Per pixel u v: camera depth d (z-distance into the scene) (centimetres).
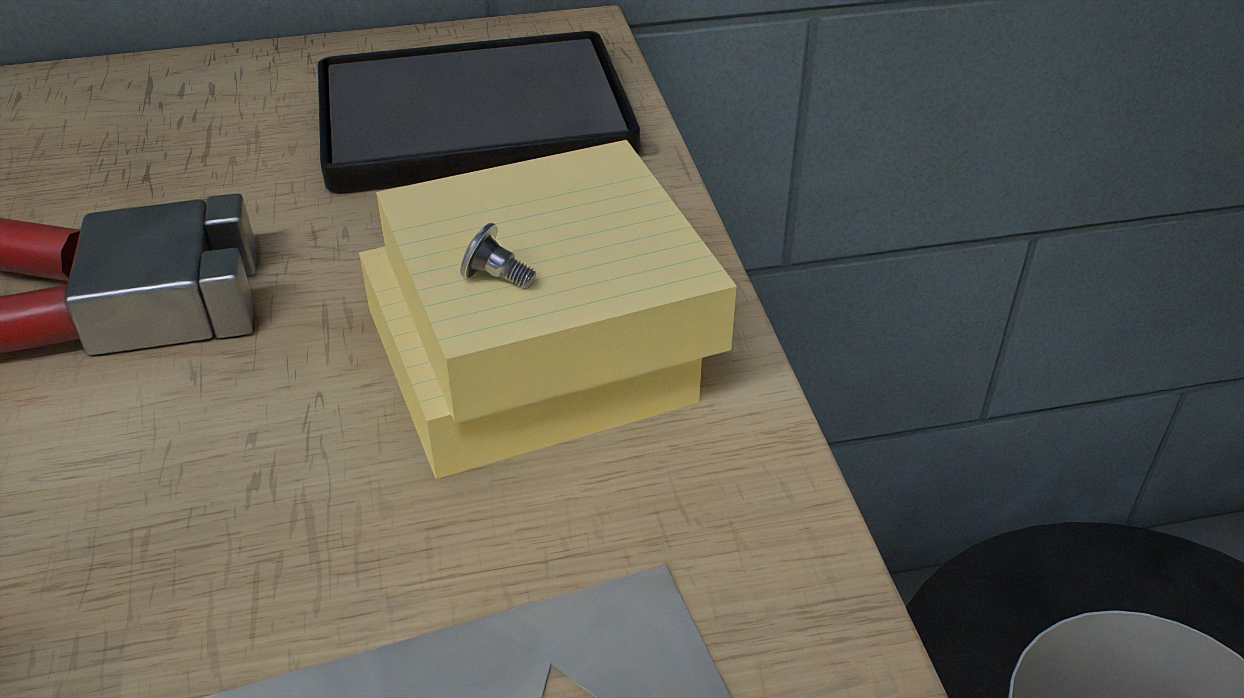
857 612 36.4
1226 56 81.2
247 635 35.9
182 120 59.2
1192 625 87.0
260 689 34.3
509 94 58.2
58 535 38.9
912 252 87.2
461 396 38.1
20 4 62.4
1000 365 97.6
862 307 89.9
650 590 37.0
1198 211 90.5
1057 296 93.5
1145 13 77.4
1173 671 90.1
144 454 41.7
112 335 45.0
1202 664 87.8
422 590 37.1
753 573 37.6
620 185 44.2
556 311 38.6
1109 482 111.8
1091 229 89.4
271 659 35.2
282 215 52.8
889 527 109.3
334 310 47.7
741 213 81.6
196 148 57.2
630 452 41.6
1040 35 76.9
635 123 55.6
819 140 78.9
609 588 37.0
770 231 83.1
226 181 55.0
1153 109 82.9
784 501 39.9
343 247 51.0
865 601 36.7
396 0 66.5
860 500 105.7
